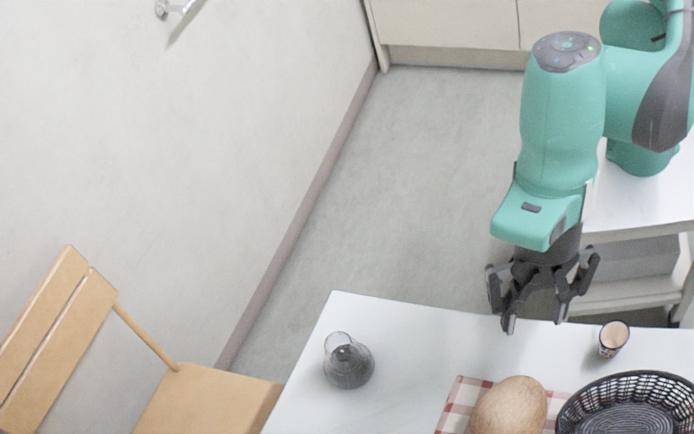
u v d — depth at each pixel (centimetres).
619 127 57.2
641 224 108.8
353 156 227.9
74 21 121.3
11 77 108.2
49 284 106.4
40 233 113.5
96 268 126.4
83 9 123.2
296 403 89.1
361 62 244.7
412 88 246.2
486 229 184.9
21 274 108.7
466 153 212.1
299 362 95.4
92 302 113.7
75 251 112.8
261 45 181.3
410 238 192.1
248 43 175.5
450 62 248.1
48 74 115.8
